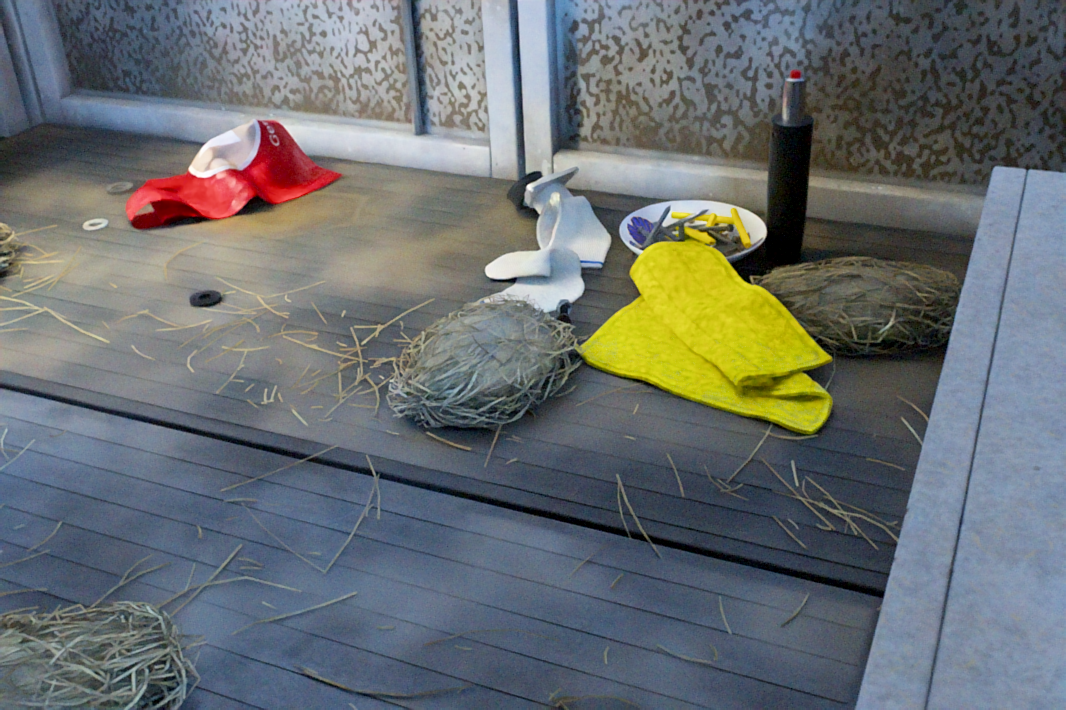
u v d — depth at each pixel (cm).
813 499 105.0
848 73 151.3
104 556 102.3
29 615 89.0
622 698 85.6
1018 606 39.4
